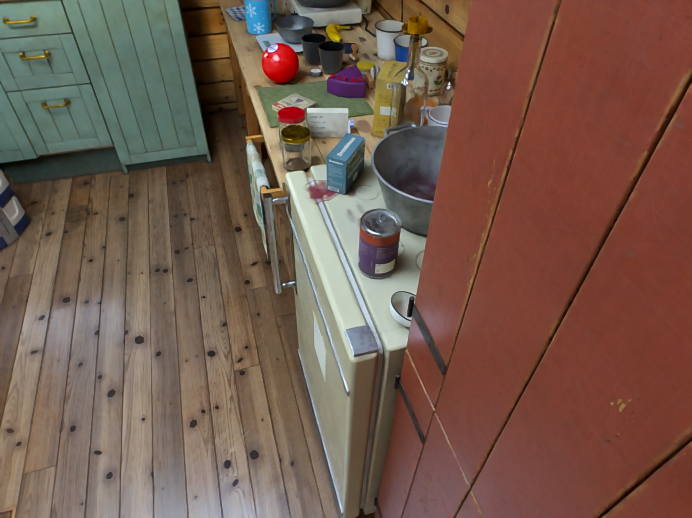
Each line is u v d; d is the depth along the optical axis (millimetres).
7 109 2175
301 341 1527
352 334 821
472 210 479
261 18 1840
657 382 296
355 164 1087
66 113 2263
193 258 2135
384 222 866
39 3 1942
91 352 1782
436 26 1653
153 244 2193
